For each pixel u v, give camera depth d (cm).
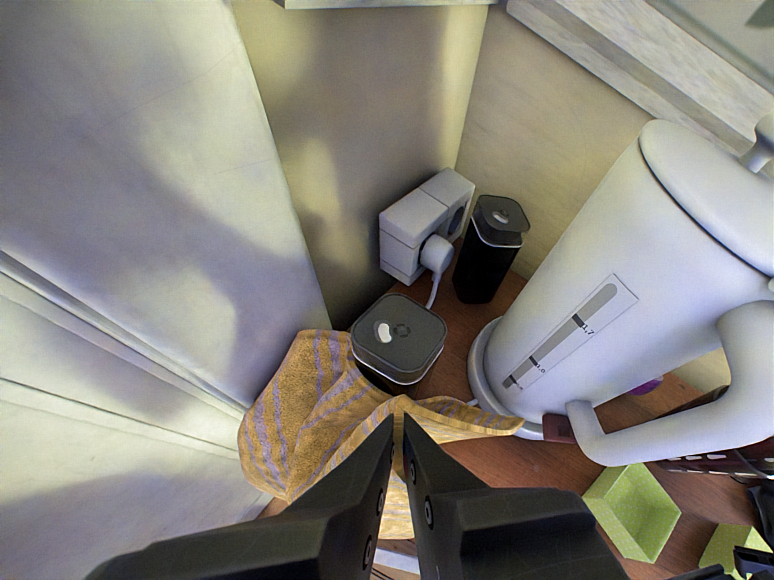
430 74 22.3
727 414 11.5
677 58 20.7
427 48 20.5
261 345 19.2
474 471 26.5
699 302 12.2
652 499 30.4
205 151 10.6
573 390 21.0
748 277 10.9
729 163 12.5
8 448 24.2
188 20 8.5
